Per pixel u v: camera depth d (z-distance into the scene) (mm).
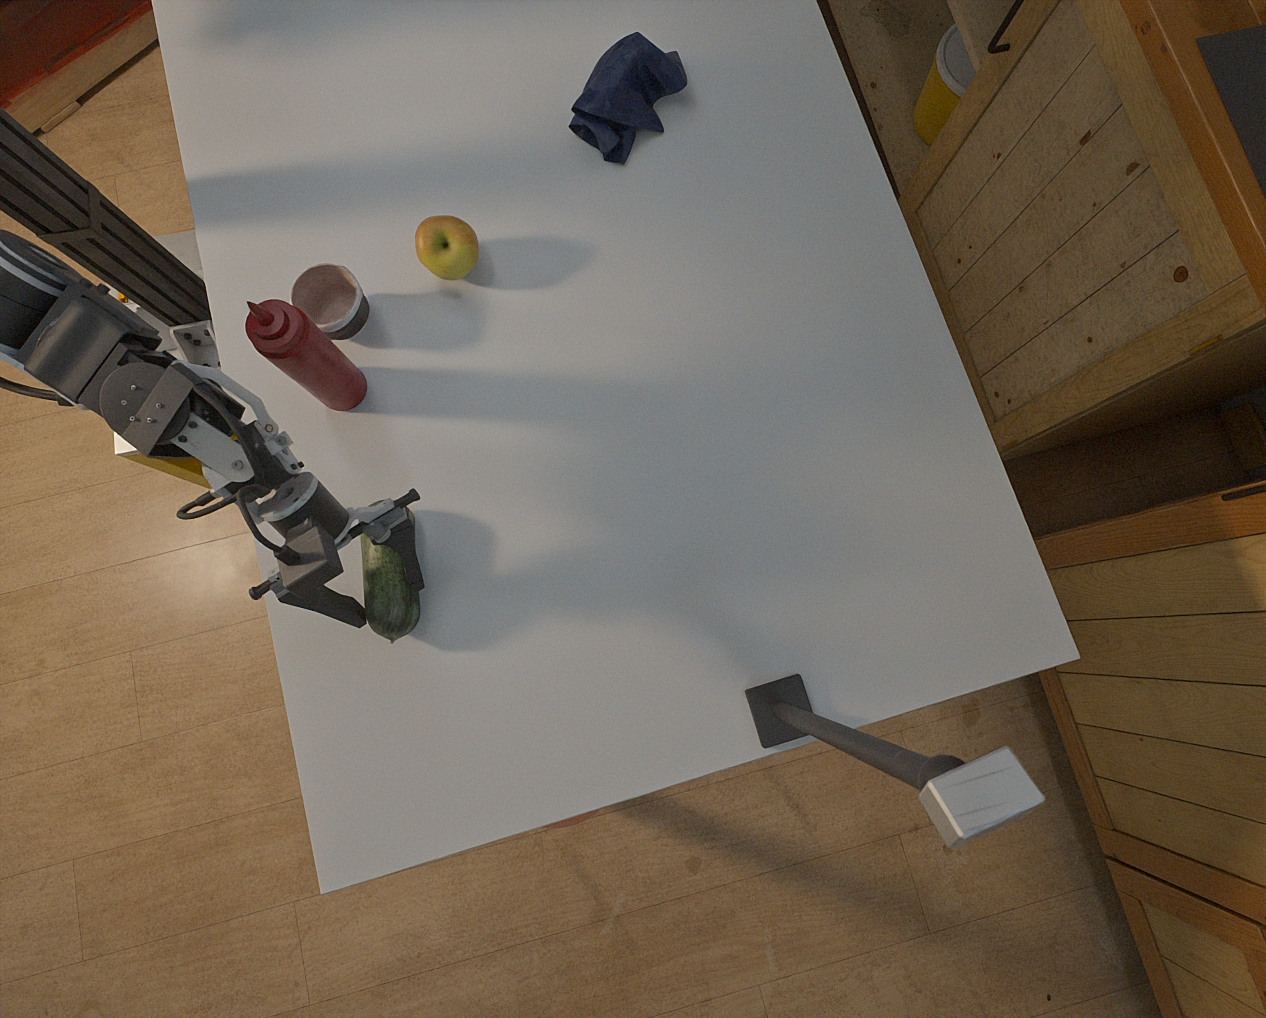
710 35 900
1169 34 881
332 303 814
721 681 746
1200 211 902
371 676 745
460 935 1407
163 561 1547
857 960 1402
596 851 1438
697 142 870
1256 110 857
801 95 883
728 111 878
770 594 763
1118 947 1409
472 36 897
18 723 1480
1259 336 936
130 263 906
